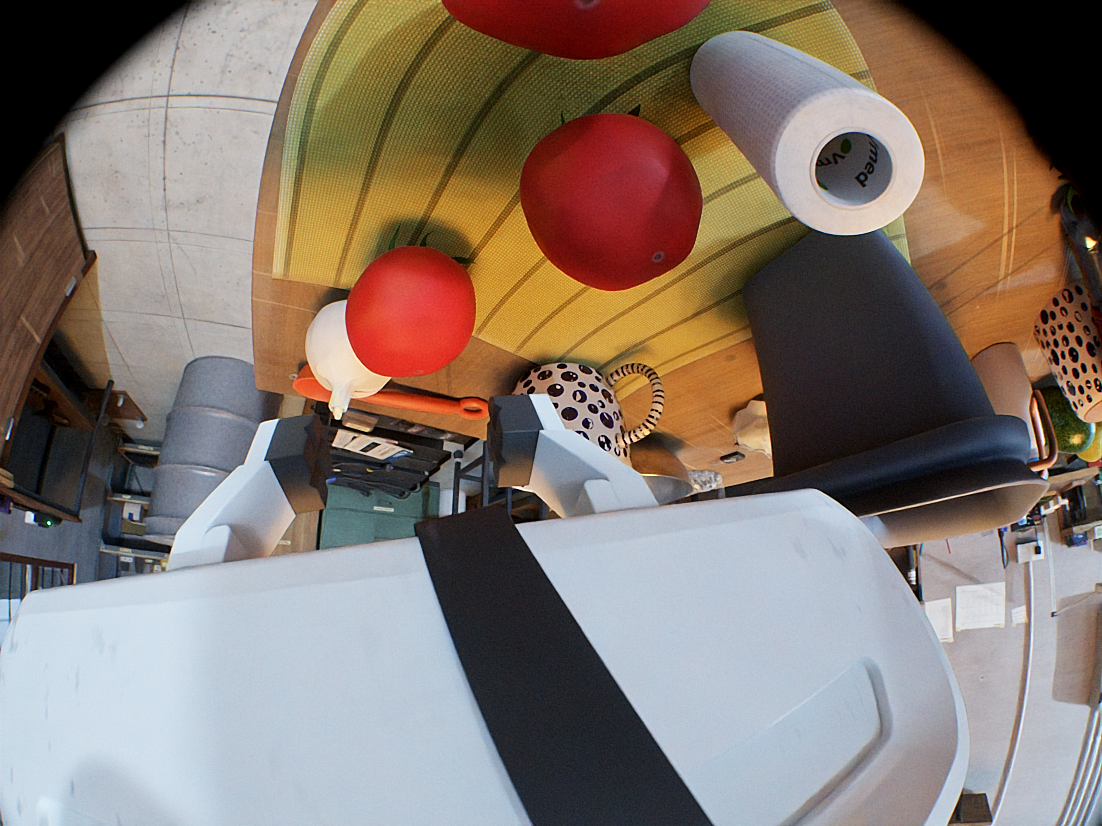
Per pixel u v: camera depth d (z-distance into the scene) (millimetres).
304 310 169
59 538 879
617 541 51
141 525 1784
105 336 690
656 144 60
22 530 515
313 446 73
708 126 73
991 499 117
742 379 252
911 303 70
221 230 579
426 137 82
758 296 140
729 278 154
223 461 1191
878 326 85
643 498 69
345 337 154
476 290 174
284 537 2393
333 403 166
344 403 171
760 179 91
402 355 133
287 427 67
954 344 60
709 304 176
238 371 1227
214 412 1144
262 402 1379
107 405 1122
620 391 283
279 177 81
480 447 2523
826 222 53
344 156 81
